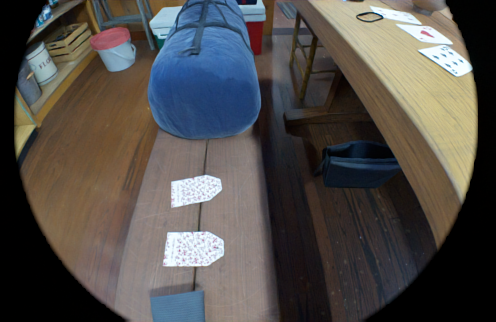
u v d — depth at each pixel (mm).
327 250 724
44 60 1317
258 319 279
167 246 357
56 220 775
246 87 418
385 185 901
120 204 852
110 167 984
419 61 220
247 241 366
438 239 118
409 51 237
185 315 259
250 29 1581
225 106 435
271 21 1952
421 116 155
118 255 706
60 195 863
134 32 1968
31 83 1168
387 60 218
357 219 801
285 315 583
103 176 947
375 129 1146
